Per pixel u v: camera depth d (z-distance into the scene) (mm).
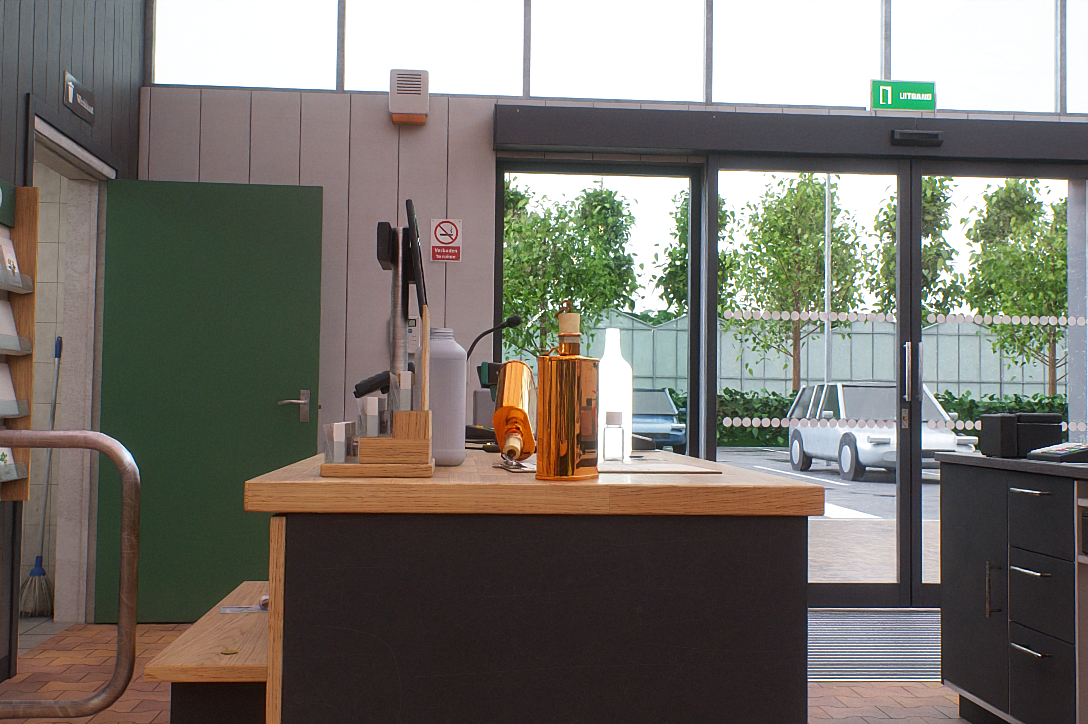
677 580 1535
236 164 5977
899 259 6106
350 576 1504
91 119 5166
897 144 6052
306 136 6009
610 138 5951
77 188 5484
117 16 5552
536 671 1516
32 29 4456
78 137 4970
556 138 5931
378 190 6024
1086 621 3138
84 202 5484
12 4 4257
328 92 6096
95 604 5369
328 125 6020
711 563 1539
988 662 3645
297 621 1497
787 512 1539
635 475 1715
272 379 5496
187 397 5451
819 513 1542
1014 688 3476
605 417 2190
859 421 6072
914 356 6087
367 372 5981
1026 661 3406
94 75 5215
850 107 6298
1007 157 6102
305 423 5504
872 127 6054
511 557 1520
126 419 5417
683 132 5980
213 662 1697
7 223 4154
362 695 1499
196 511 5434
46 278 5883
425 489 1506
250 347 5491
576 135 5939
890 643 5156
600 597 1526
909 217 6116
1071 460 3240
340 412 5964
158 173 5946
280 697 1492
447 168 6063
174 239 5474
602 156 6118
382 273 6008
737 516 1544
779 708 1538
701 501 1531
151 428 5428
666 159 6142
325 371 5967
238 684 1722
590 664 1522
